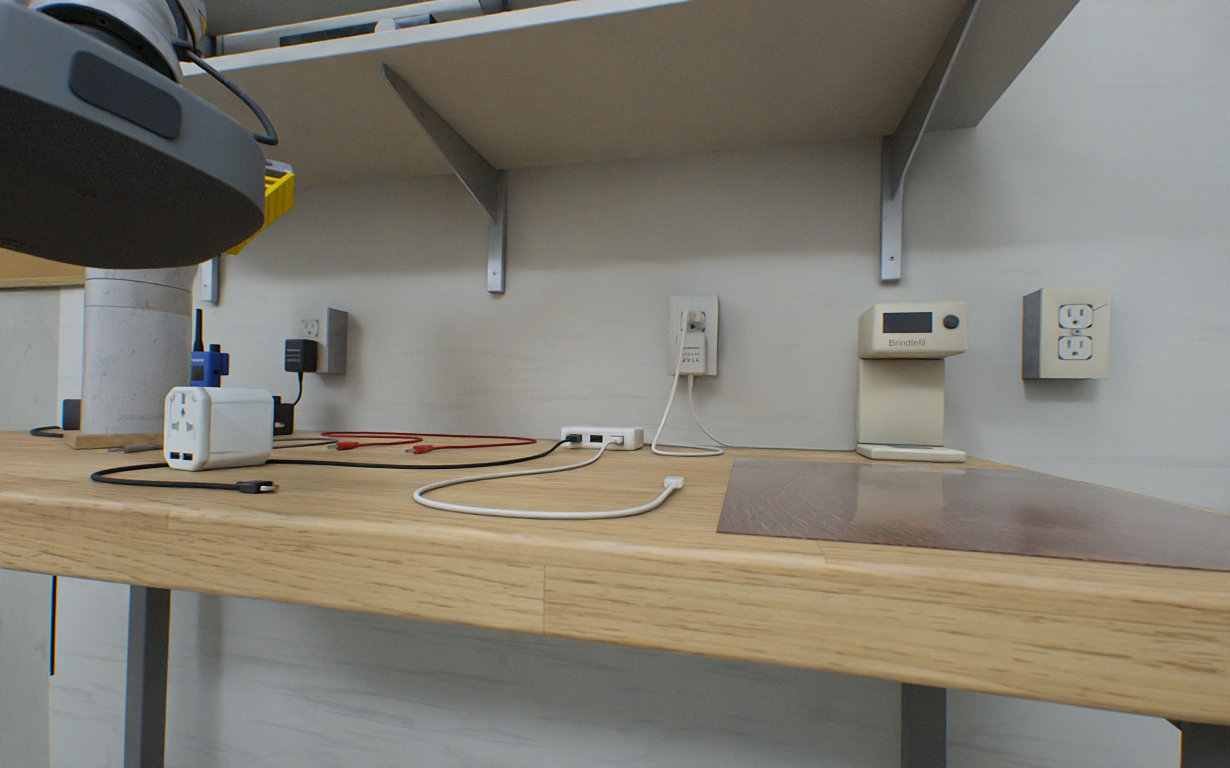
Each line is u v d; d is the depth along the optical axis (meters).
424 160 0.822
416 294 0.904
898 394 0.661
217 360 0.806
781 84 0.611
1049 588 0.185
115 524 0.282
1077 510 0.313
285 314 0.965
